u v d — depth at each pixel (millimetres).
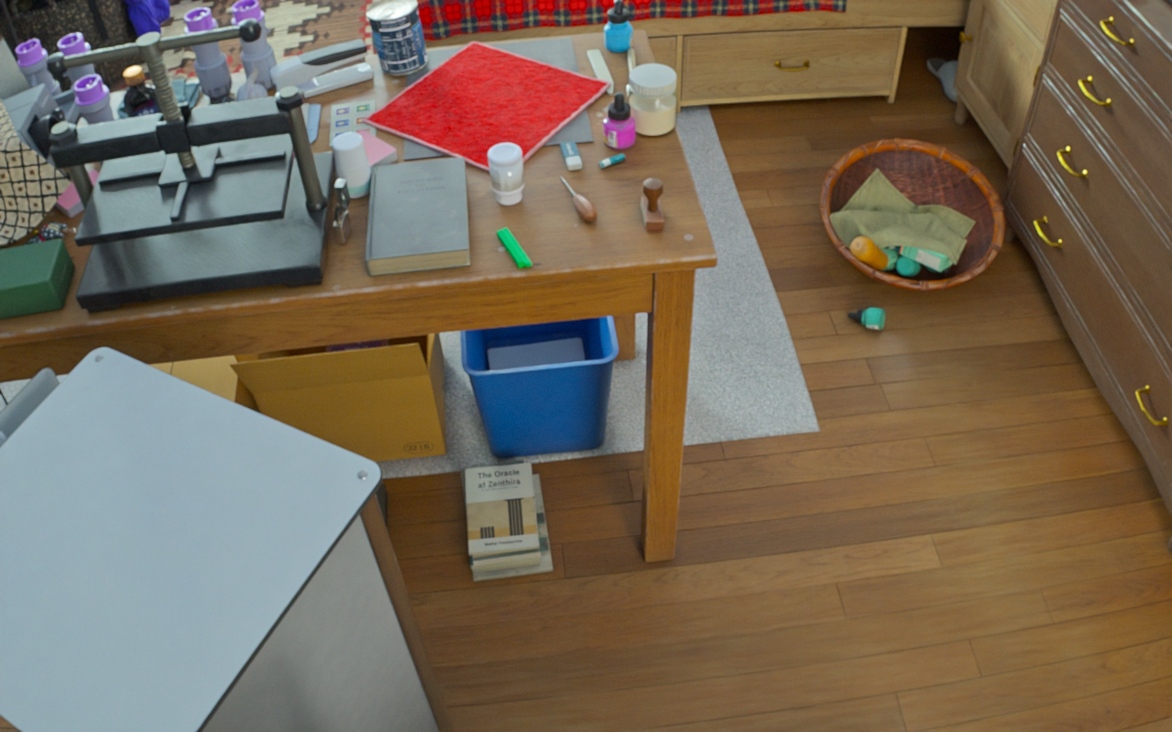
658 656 1852
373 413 2049
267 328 1420
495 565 1959
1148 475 2068
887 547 1986
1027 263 2533
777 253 2577
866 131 2936
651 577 1965
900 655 1828
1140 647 1797
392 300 1408
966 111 2923
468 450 2181
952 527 2009
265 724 1009
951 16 2806
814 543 2001
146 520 1019
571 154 1514
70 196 1507
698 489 2100
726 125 2965
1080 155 2110
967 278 2359
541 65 1704
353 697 1189
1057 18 2105
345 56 1663
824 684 1798
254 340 1435
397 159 1547
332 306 1403
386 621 1209
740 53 2859
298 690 1055
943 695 1768
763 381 2282
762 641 1863
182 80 1715
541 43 1764
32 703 878
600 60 1712
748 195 2738
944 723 1731
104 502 1036
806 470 2121
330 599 1061
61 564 984
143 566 982
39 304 1339
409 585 1970
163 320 1348
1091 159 2065
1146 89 1806
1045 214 2313
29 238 1472
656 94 1503
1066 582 1907
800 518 2042
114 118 1688
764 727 1750
